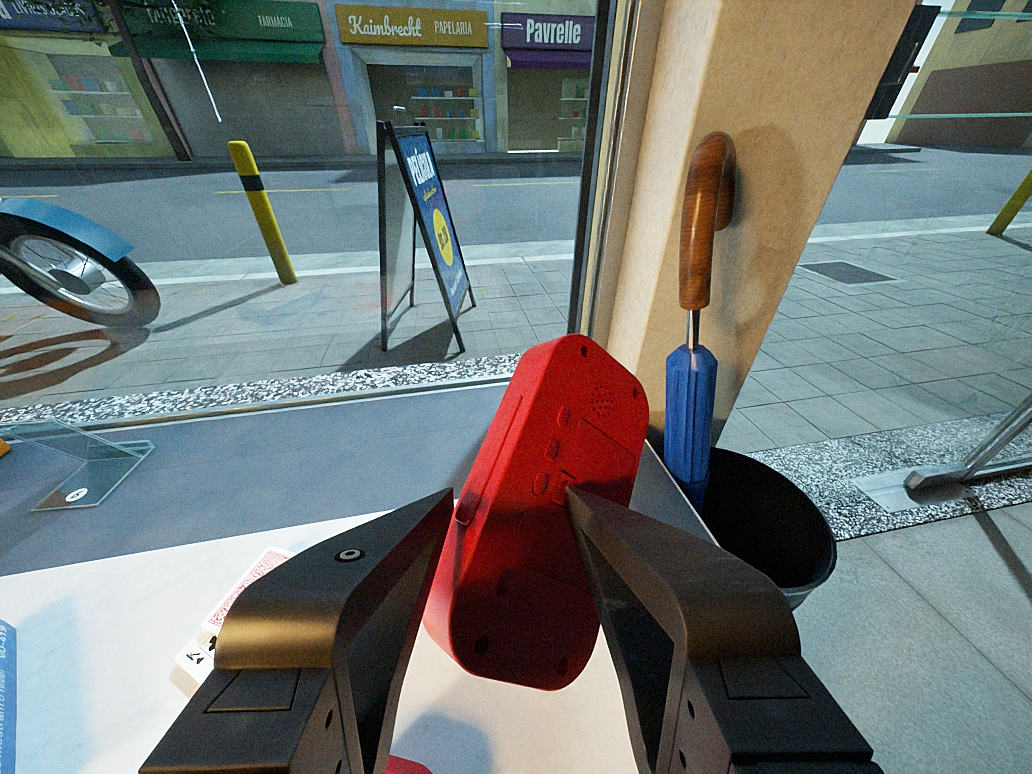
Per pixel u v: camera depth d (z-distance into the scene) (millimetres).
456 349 1700
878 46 310
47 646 270
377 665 86
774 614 61
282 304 2125
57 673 257
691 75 309
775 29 289
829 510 986
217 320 1954
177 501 372
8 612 289
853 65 315
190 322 1935
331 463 413
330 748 59
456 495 376
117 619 284
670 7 326
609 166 420
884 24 302
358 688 82
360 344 1736
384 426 463
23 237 1511
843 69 315
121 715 238
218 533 343
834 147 351
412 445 435
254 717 52
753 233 386
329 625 60
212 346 1727
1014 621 774
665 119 349
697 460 379
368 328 1874
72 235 1459
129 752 224
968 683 689
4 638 263
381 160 1244
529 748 224
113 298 2202
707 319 439
